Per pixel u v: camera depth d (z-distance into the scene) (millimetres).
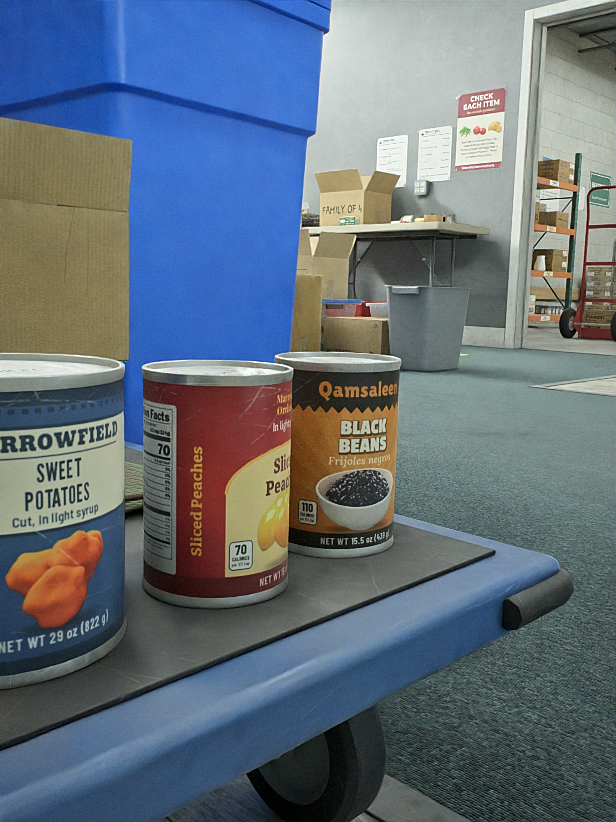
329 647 357
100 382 319
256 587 395
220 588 387
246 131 1857
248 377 376
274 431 391
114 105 1594
